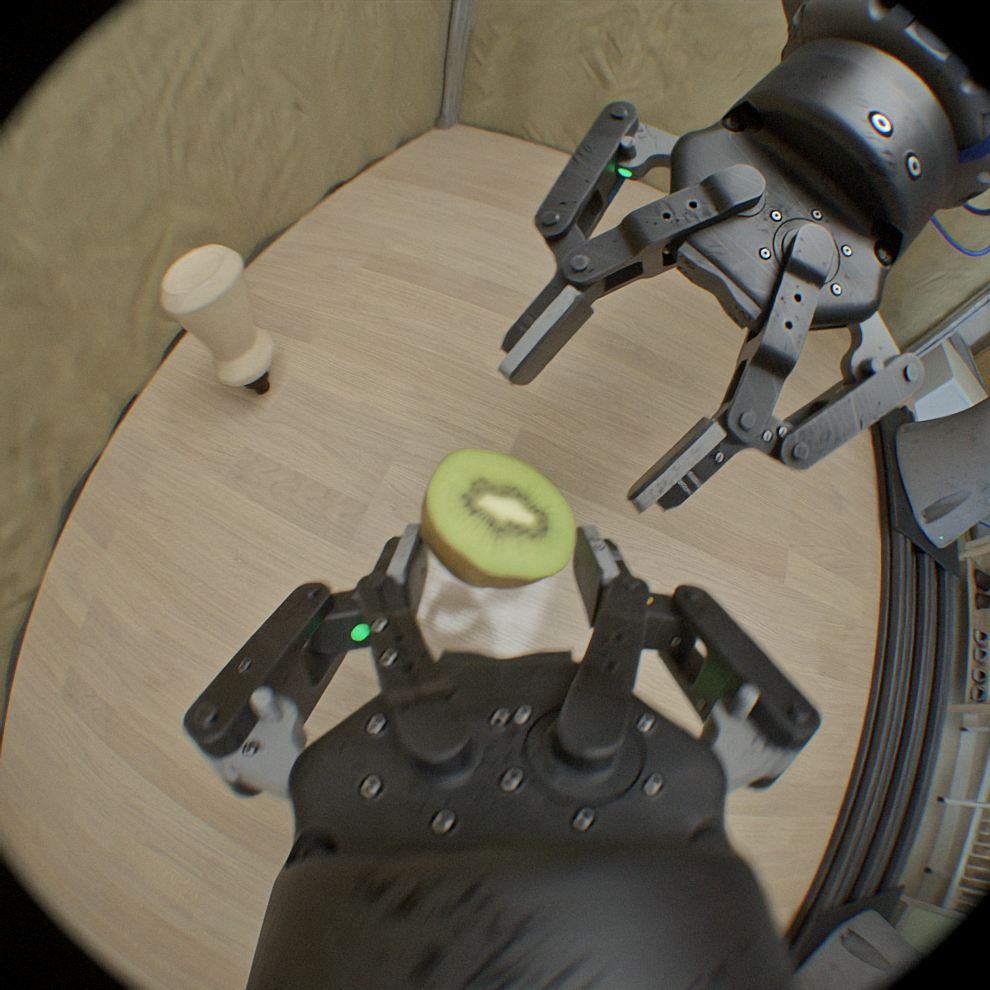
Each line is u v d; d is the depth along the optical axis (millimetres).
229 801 238
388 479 368
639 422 438
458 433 396
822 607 402
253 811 240
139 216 235
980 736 1015
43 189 120
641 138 96
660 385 464
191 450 341
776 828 297
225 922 180
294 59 264
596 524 388
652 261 110
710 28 324
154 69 138
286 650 80
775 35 282
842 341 623
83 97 96
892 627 380
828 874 257
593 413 431
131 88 131
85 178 154
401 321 433
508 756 62
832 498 464
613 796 53
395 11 317
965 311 457
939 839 878
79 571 270
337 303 430
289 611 93
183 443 341
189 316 220
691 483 117
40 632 233
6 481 196
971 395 835
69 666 234
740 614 381
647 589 109
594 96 534
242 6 150
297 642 85
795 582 406
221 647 288
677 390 467
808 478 465
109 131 143
